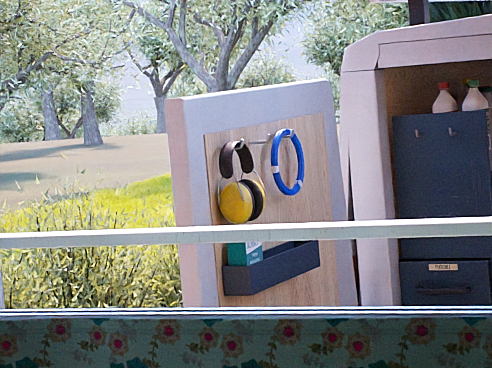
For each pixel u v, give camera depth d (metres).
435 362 1.117
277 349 1.167
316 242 3.572
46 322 1.267
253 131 3.438
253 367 1.180
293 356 1.162
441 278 4.048
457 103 4.262
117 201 18.508
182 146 3.161
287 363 1.165
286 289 3.574
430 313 1.132
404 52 3.947
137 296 6.860
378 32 3.971
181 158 3.166
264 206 3.305
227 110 3.329
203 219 3.207
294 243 3.614
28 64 16.925
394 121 4.069
